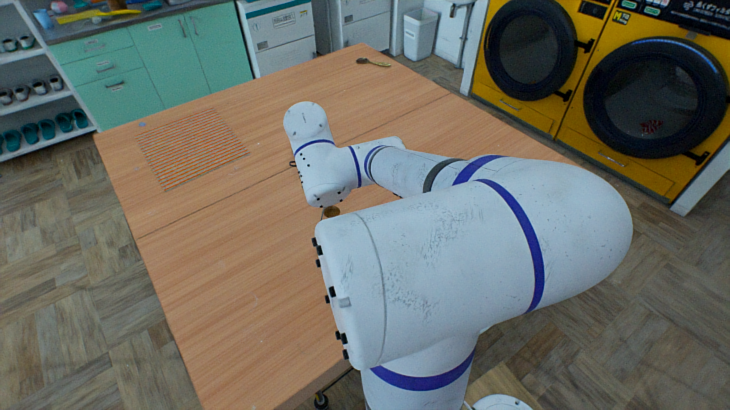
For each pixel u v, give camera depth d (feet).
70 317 6.291
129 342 5.973
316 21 11.713
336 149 2.757
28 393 5.480
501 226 0.872
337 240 0.844
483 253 0.845
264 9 9.133
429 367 0.972
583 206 0.913
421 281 0.811
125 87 8.625
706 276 6.563
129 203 4.520
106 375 5.631
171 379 5.572
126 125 5.641
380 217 0.897
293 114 2.758
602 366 5.566
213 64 9.519
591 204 0.921
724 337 5.823
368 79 6.424
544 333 5.928
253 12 9.018
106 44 7.929
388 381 1.071
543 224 0.884
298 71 6.670
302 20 9.896
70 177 8.702
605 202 0.936
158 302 6.447
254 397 3.006
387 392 1.120
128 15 8.053
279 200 4.501
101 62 8.063
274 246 4.032
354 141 5.254
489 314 0.883
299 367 3.159
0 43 7.683
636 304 6.231
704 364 5.554
